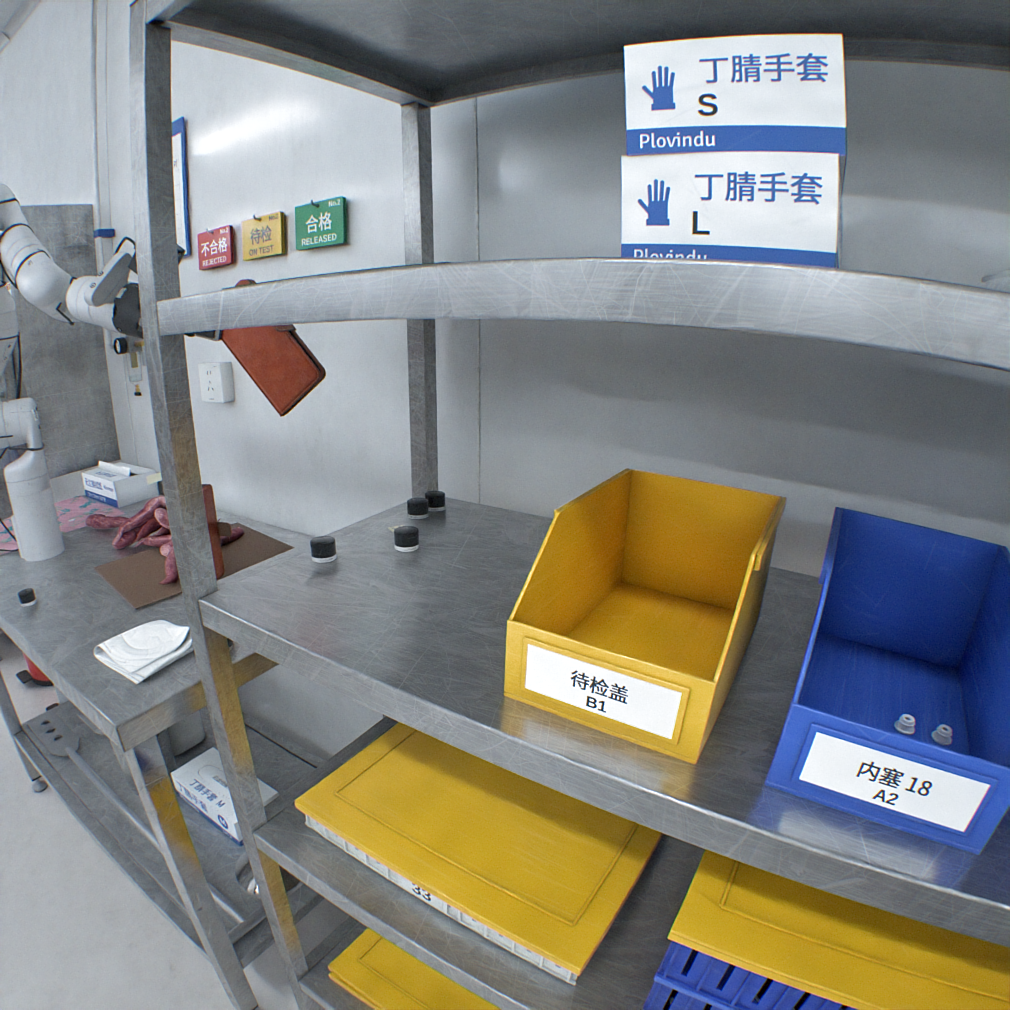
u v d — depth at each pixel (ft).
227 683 2.213
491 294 1.015
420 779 2.562
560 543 1.535
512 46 1.809
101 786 4.237
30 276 2.423
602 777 1.216
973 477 1.742
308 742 5.090
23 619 2.924
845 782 1.000
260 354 2.394
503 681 1.545
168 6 1.221
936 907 0.817
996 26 0.938
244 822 2.474
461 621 1.847
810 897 1.434
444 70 2.058
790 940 1.318
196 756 4.727
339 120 2.864
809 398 2.057
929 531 1.369
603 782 1.218
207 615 2.014
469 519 2.708
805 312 0.724
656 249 1.041
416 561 2.283
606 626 1.763
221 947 2.886
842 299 0.686
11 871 4.192
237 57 3.103
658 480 1.842
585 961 1.706
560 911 1.900
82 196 4.696
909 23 1.111
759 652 1.607
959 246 1.515
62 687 2.490
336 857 2.357
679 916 1.453
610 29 1.605
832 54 0.711
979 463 1.713
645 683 1.219
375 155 2.822
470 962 1.891
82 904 4.000
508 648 1.428
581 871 2.057
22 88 4.953
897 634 1.502
